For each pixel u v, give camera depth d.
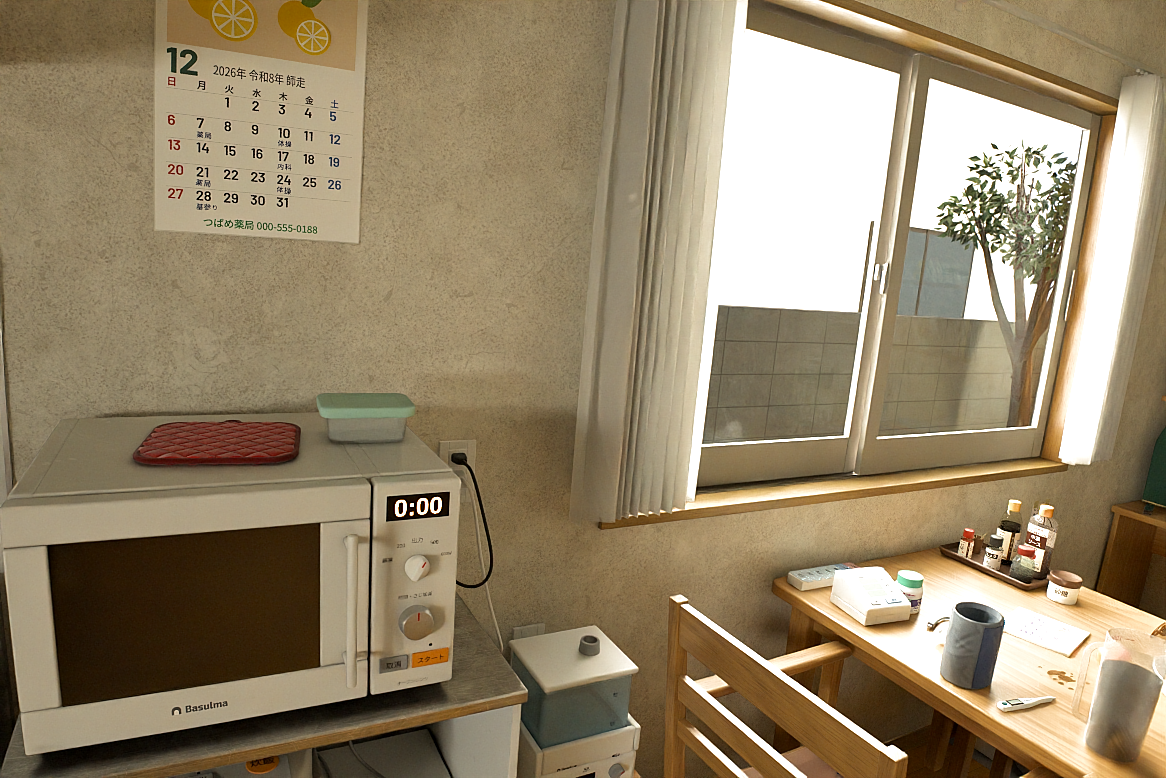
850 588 1.595
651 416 1.412
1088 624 1.627
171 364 1.101
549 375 1.403
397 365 1.264
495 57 1.232
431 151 1.216
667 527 1.612
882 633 1.528
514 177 1.291
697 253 1.368
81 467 0.819
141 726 0.789
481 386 1.343
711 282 1.439
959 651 1.331
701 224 1.352
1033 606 1.706
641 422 1.399
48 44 0.948
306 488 0.826
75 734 0.758
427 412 1.306
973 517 2.149
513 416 1.385
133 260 1.049
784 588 1.716
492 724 1.066
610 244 1.308
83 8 0.958
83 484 0.767
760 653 1.836
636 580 1.602
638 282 1.352
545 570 1.488
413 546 0.897
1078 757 1.144
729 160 1.381
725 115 1.332
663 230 1.325
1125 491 2.577
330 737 0.863
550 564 1.491
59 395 1.039
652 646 1.663
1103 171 2.186
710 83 1.313
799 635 1.731
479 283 1.302
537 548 1.469
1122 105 2.021
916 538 2.038
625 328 1.335
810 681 1.759
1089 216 2.228
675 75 1.281
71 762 0.762
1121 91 2.025
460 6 1.188
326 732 0.861
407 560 0.896
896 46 1.751
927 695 1.440
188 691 0.806
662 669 1.692
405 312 1.251
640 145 1.265
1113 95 2.071
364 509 0.859
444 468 0.936
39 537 0.708
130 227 1.039
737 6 1.325
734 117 1.373
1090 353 2.090
